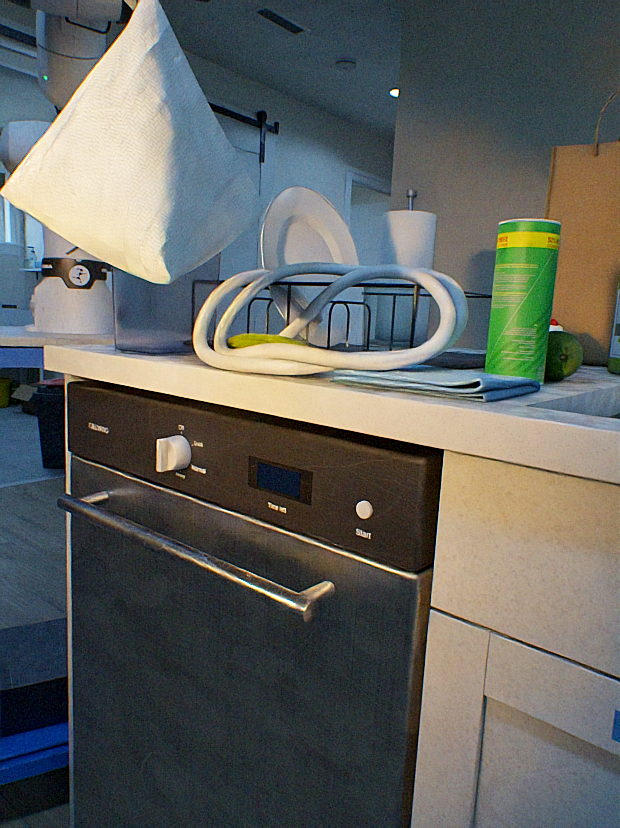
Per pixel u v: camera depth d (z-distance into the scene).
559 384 0.725
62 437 3.572
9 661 1.266
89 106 0.449
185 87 0.479
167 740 0.826
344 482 0.591
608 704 0.465
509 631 0.510
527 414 0.477
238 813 0.744
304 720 0.659
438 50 2.793
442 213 2.852
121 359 0.787
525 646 0.503
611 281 1.052
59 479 3.418
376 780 0.604
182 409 0.738
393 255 1.364
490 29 2.635
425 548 0.555
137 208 0.424
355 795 0.623
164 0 3.052
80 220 0.459
